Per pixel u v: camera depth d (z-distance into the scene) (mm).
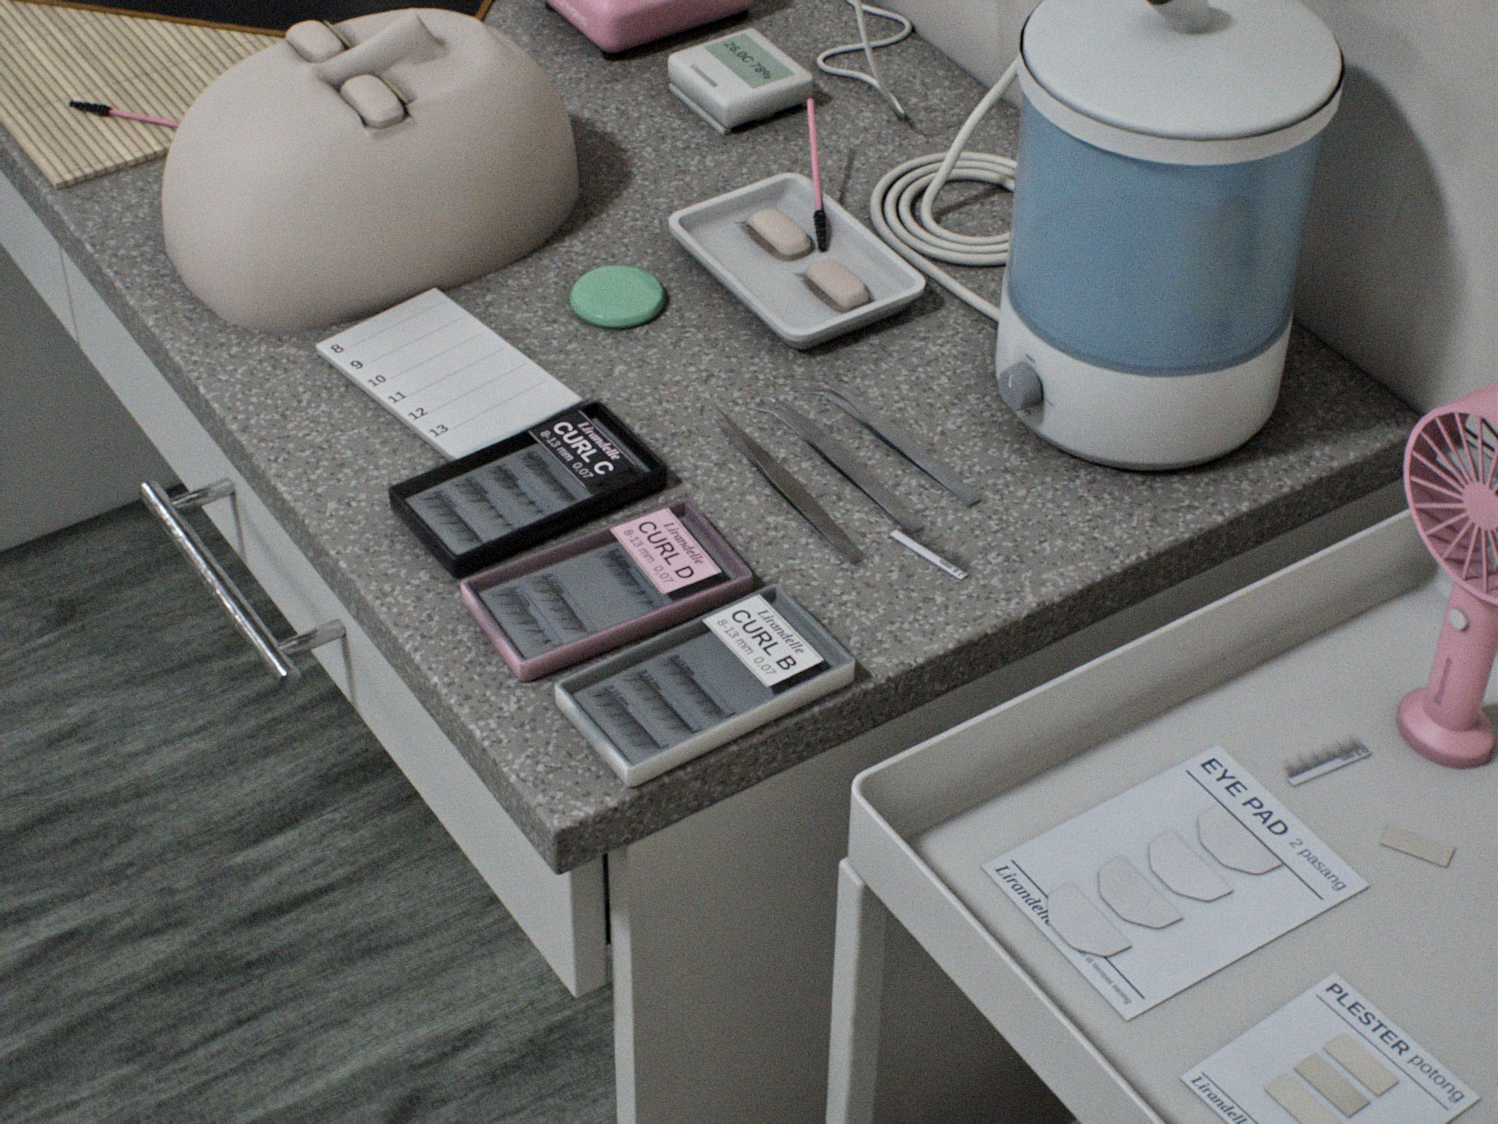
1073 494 1262
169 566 2369
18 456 2330
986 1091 1450
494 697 1156
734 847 1179
